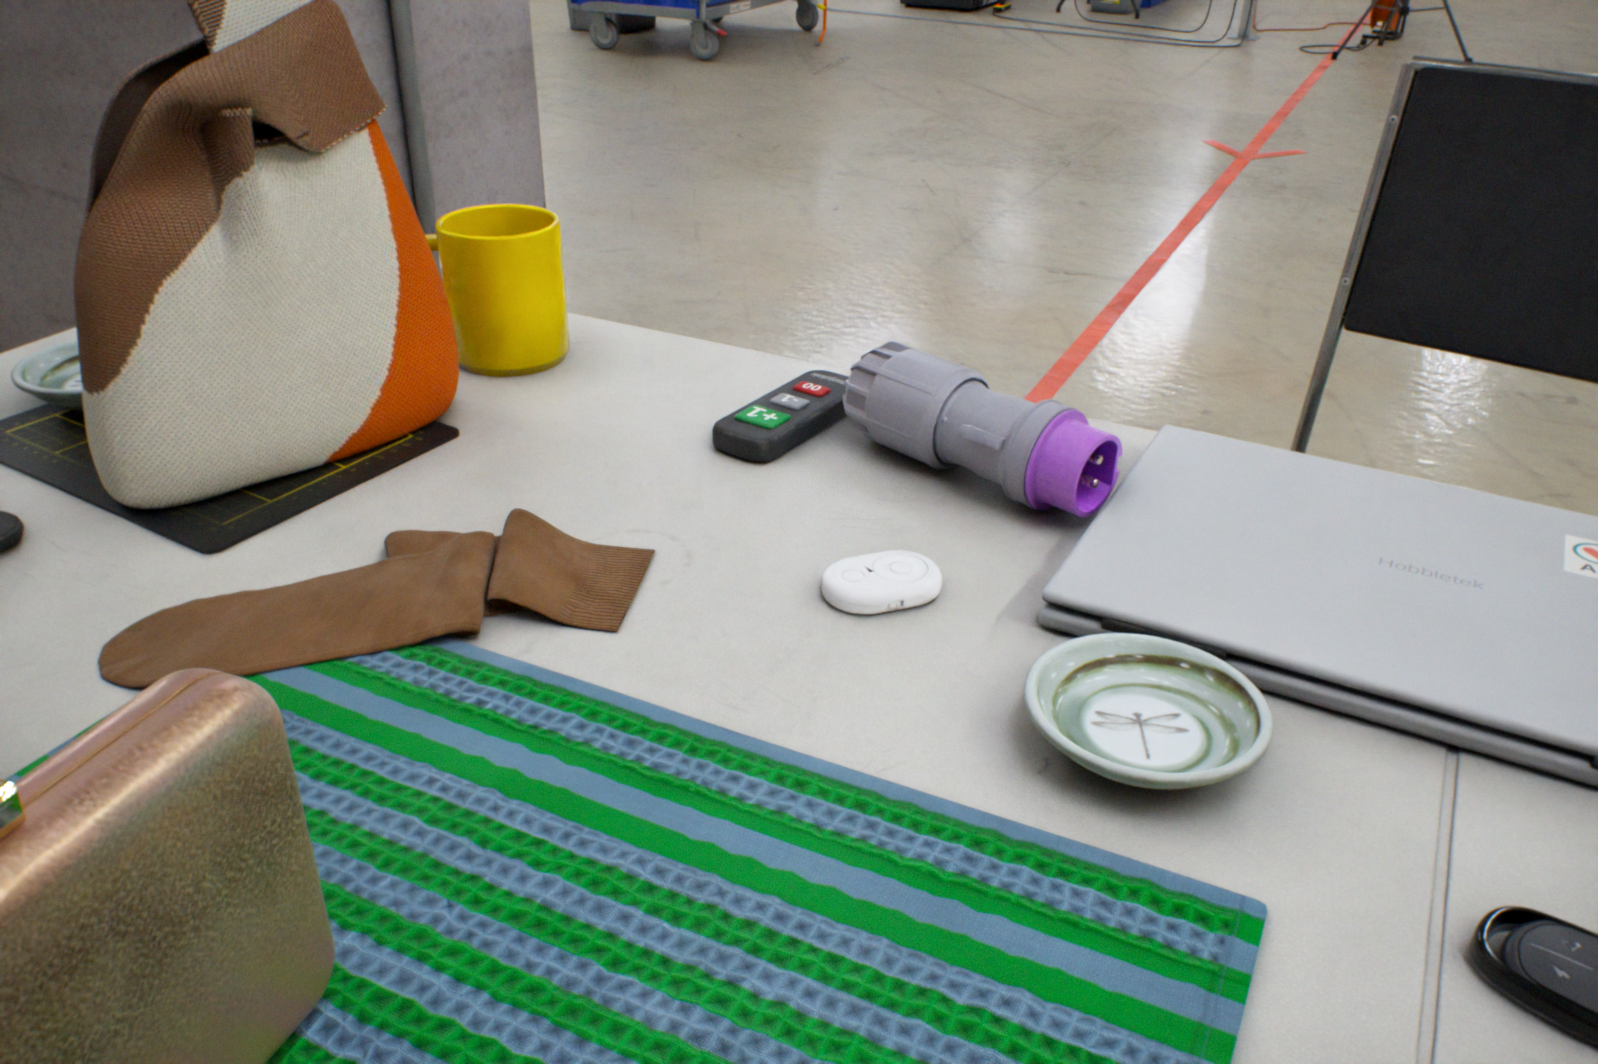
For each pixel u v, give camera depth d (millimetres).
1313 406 1402
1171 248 3622
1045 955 423
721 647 580
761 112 5144
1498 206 1273
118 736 320
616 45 6506
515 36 1412
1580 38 7178
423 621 575
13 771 500
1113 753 506
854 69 6011
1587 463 2457
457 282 821
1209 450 718
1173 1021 401
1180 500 666
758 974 415
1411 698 523
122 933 310
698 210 3894
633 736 519
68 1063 301
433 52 1306
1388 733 533
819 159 4476
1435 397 2725
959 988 411
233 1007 354
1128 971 418
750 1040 392
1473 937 427
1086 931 432
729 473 731
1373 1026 404
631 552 648
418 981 410
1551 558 619
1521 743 510
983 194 4102
